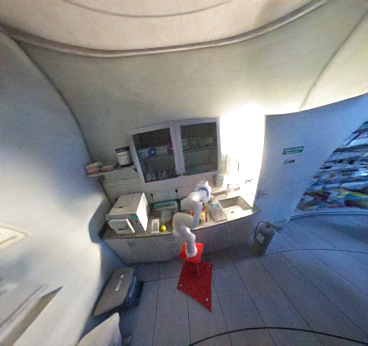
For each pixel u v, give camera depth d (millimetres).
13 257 628
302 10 940
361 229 1657
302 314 1032
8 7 745
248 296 1078
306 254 1355
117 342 921
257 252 1361
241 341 932
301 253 1362
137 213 1088
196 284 1191
